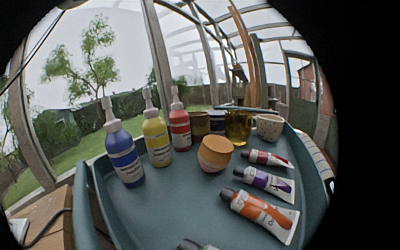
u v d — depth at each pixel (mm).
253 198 77
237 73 905
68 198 162
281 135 203
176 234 88
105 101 123
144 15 258
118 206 134
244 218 78
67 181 244
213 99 857
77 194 67
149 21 272
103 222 334
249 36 251
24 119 108
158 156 198
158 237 87
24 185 1181
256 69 368
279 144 171
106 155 207
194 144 278
